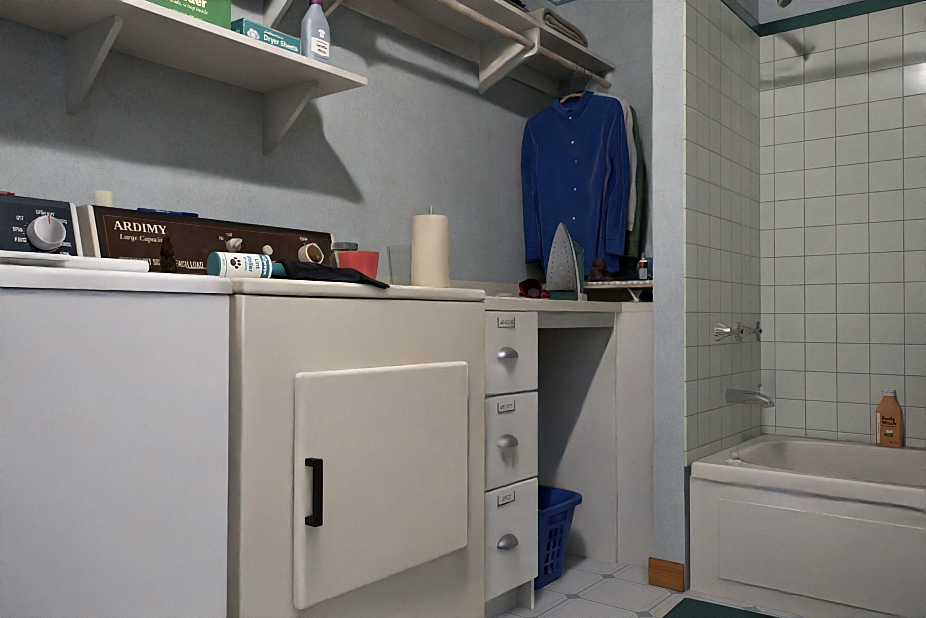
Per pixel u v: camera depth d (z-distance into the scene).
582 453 2.742
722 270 2.659
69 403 1.098
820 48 2.875
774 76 2.974
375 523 1.537
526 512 2.184
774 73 2.974
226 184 2.155
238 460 1.333
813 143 2.884
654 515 2.453
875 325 2.750
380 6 2.623
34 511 1.060
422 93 2.823
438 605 1.740
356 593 1.539
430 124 2.857
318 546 1.419
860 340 2.779
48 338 1.076
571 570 2.584
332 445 1.448
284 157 2.317
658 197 2.458
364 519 1.513
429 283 1.774
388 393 1.570
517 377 2.154
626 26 3.366
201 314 1.266
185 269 1.803
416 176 2.793
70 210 1.633
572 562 2.669
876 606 2.076
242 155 2.198
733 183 2.755
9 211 1.533
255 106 2.236
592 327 2.724
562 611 2.224
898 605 2.044
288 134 2.330
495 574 2.063
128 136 1.931
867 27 2.780
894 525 2.052
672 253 2.427
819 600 2.167
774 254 2.964
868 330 2.764
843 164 2.821
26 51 1.744
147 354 1.191
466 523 1.772
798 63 2.921
